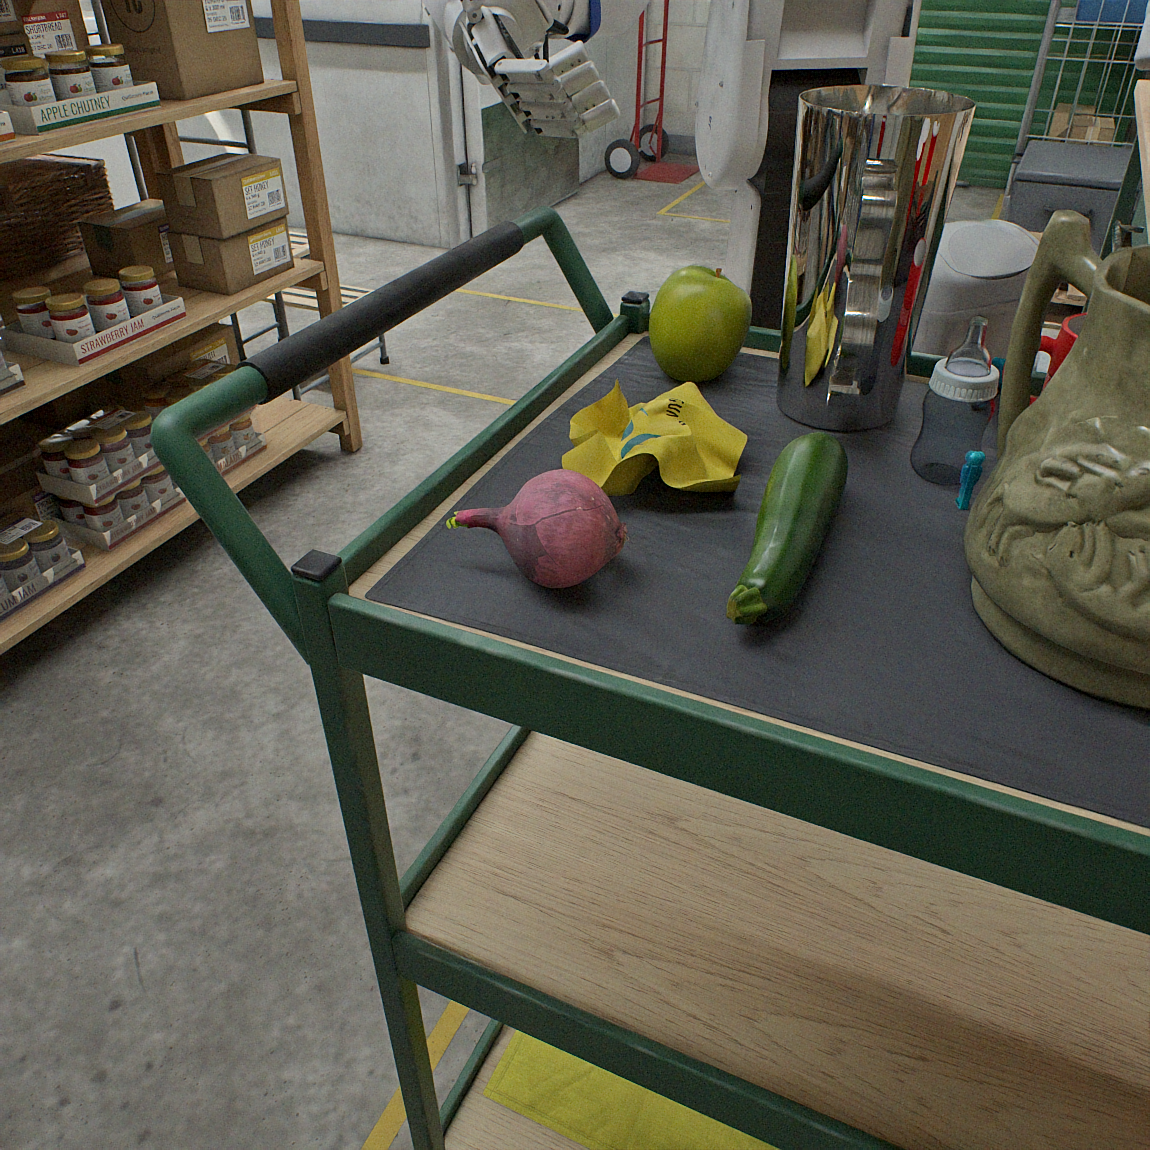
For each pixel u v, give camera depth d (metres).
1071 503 0.486
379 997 1.344
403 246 4.213
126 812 1.616
